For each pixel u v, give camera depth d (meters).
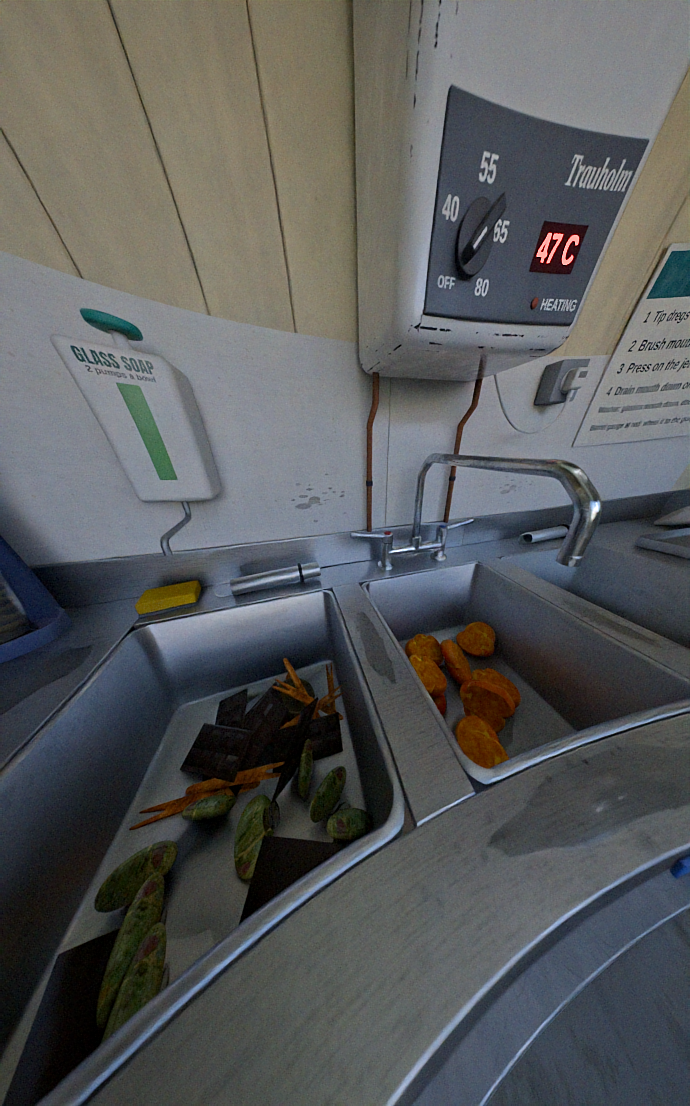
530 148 0.319
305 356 0.503
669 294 0.709
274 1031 0.187
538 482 0.846
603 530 0.963
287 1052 0.183
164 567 0.566
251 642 0.580
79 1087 0.187
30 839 0.329
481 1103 0.548
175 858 0.387
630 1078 0.683
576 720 0.537
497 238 0.335
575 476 0.297
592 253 0.381
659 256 0.673
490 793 0.263
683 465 1.034
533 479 0.833
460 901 0.215
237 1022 0.189
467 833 0.241
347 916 0.209
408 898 0.215
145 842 0.422
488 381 0.646
